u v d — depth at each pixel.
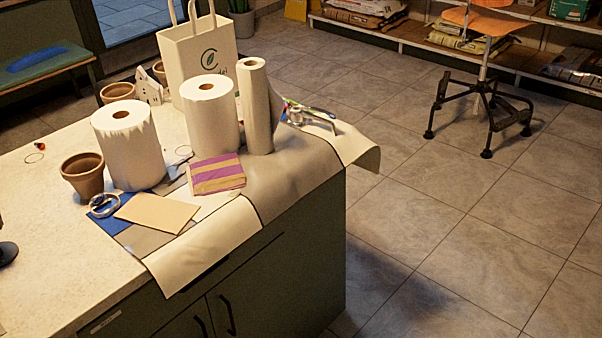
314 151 1.476
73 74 3.705
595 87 3.217
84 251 1.192
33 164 1.499
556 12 3.231
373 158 1.643
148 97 1.726
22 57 3.351
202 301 1.332
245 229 1.296
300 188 1.426
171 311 1.253
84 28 3.782
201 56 1.600
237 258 1.377
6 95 3.557
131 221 1.264
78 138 1.605
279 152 1.475
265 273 1.514
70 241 1.222
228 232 1.263
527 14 3.345
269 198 1.350
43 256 1.185
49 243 1.220
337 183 1.671
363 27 4.310
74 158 1.353
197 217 1.267
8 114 3.604
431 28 4.216
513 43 3.889
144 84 1.696
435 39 3.887
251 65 1.364
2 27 3.374
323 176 1.475
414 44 3.999
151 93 1.721
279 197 1.371
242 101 1.383
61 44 3.504
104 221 1.274
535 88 3.526
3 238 1.243
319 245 1.741
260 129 1.421
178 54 1.538
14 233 1.256
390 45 4.211
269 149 1.477
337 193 1.697
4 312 1.057
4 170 1.481
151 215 1.274
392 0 4.154
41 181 1.428
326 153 1.490
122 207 1.303
